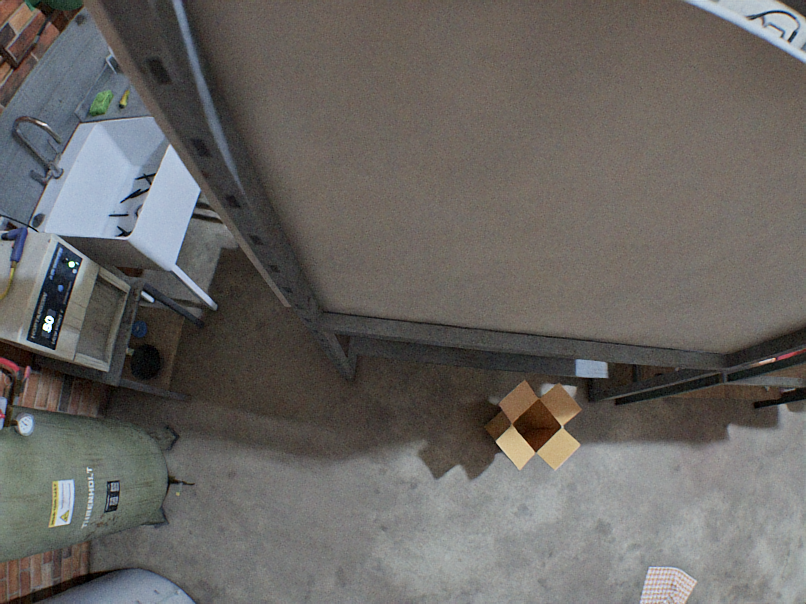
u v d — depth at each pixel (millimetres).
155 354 1665
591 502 1740
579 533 1690
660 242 488
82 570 1434
